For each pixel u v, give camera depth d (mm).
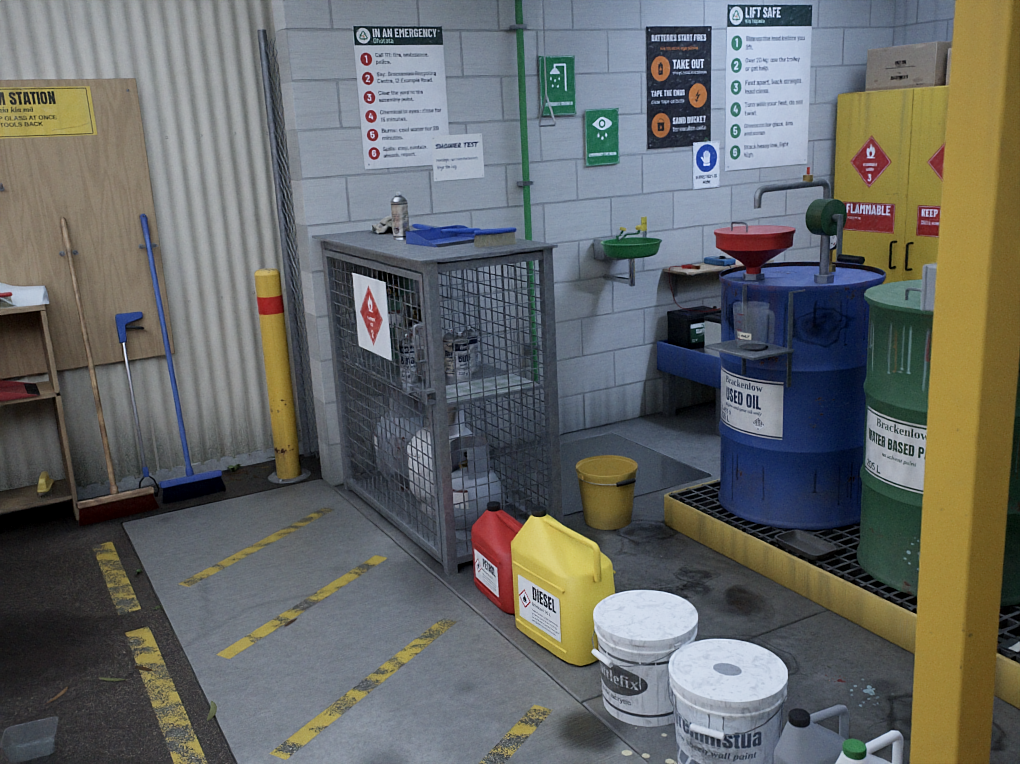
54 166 4217
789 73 5398
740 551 3552
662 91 5015
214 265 4648
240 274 4713
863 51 5637
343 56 4191
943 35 5455
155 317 4534
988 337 1484
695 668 2432
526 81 4634
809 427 3420
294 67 4100
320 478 4726
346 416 4420
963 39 1432
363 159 4320
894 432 2964
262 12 4527
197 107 4484
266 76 4536
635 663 2601
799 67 5424
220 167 4581
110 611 3462
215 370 4754
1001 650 2713
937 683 1663
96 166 4295
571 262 4953
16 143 4133
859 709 2686
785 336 3365
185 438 4458
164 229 4513
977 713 1662
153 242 4467
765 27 5256
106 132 4288
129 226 4405
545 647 3049
